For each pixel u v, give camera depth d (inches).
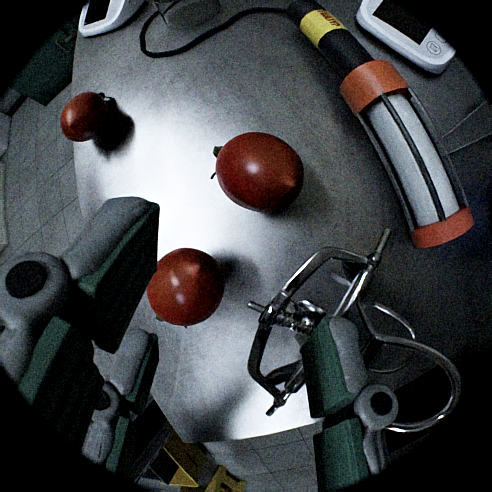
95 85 9.83
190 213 8.50
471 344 16.00
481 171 6.68
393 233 7.38
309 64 8.09
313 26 6.44
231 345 8.06
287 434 38.96
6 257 55.25
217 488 33.39
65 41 36.53
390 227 7.41
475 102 6.67
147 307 8.61
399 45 6.82
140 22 9.78
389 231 4.49
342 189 7.73
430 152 5.36
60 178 50.80
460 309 6.66
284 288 5.13
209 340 8.19
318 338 2.86
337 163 7.79
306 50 8.13
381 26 6.76
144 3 9.99
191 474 30.53
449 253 6.92
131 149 9.07
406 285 7.20
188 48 9.00
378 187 7.53
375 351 3.53
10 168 57.31
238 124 8.40
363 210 7.59
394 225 7.38
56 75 45.82
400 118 5.29
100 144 9.40
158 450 20.42
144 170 8.90
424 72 7.22
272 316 4.45
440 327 6.80
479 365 13.99
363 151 7.66
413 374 6.84
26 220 53.13
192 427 8.12
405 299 7.17
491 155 6.53
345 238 7.65
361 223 7.58
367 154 7.63
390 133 5.96
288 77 8.20
